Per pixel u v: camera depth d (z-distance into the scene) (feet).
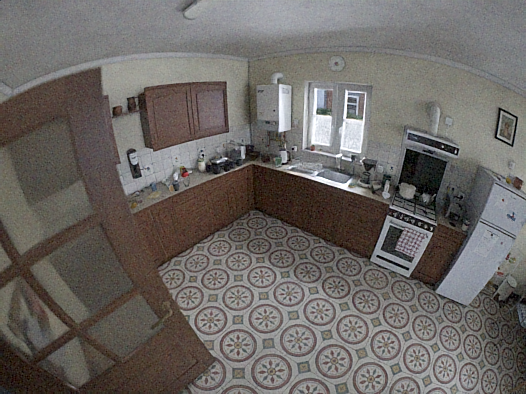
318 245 9.001
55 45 1.601
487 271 3.869
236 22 4.137
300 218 9.496
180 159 8.779
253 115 11.009
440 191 6.111
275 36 5.583
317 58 7.105
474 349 3.152
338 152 9.148
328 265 7.890
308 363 4.516
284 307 6.282
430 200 5.928
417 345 4.264
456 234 4.704
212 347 4.967
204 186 8.218
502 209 3.109
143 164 7.388
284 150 9.444
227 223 10.465
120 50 4.046
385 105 6.338
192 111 7.248
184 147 8.712
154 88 5.576
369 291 6.549
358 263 7.859
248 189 10.521
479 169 4.372
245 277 7.475
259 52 7.976
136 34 3.365
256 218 11.038
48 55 1.749
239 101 10.166
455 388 2.384
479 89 3.275
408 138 5.133
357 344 4.834
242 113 10.681
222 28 4.506
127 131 6.300
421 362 3.708
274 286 7.085
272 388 3.914
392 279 6.882
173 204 7.286
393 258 6.861
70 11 0.940
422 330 4.671
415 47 3.901
